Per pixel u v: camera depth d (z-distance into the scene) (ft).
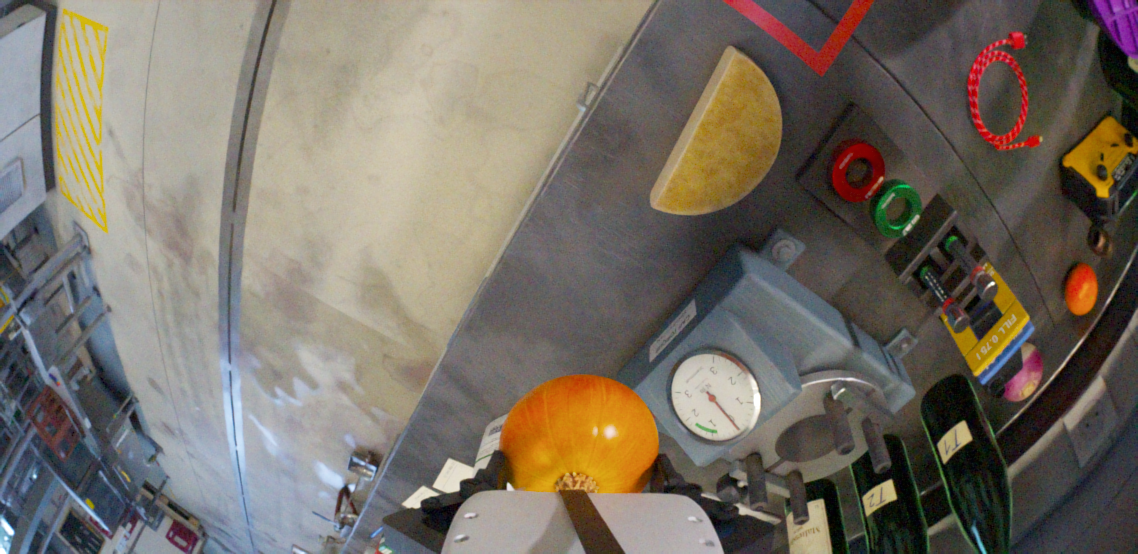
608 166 1.266
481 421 1.974
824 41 0.956
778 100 1.074
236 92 4.359
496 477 0.730
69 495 9.401
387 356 6.289
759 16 0.962
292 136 4.604
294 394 7.326
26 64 3.385
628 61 1.096
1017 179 0.966
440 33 3.824
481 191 4.678
